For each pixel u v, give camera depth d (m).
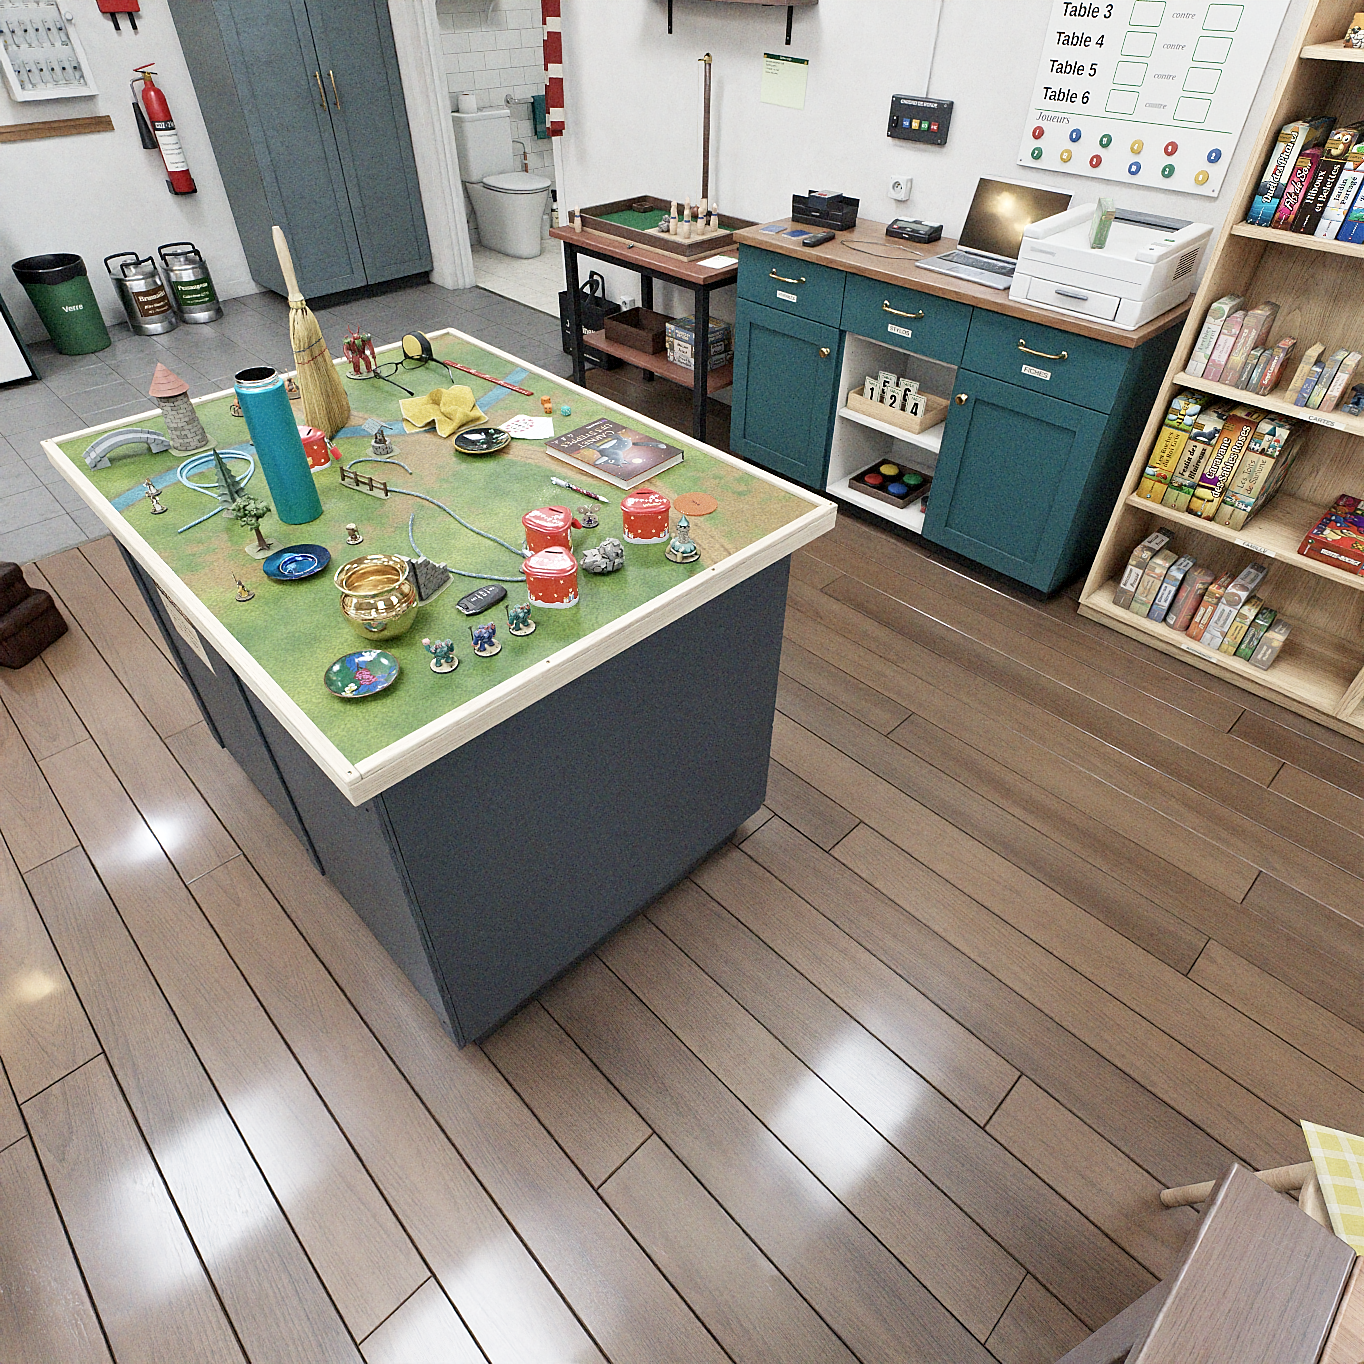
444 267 5.229
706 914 1.927
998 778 2.243
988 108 2.633
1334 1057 1.688
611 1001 1.769
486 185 5.566
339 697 1.139
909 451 3.382
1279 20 2.067
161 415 1.800
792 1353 1.332
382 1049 1.691
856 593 2.870
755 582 1.541
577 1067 1.665
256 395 1.319
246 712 1.579
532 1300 1.382
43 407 3.959
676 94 3.437
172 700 2.455
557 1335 1.347
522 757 1.309
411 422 1.765
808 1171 1.527
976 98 2.645
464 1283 1.398
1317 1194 1.098
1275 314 2.142
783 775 2.247
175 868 2.024
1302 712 2.424
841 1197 1.496
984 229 2.660
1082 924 1.912
